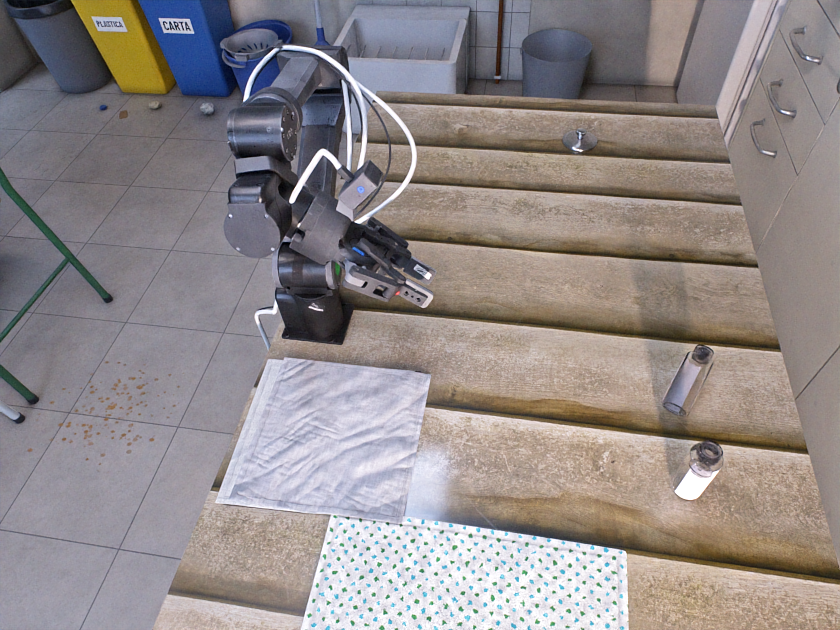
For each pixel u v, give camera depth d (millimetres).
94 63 2736
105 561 1370
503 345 848
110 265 2015
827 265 1290
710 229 983
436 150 1164
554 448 741
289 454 749
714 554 650
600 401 781
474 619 616
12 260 2055
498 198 1060
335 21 2607
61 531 1421
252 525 696
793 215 1472
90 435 1588
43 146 2511
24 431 1607
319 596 638
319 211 636
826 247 1302
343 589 641
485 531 674
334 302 833
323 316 834
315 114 835
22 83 2879
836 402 1205
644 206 1028
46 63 2683
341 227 642
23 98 2784
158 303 1890
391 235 724
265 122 585
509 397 792
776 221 1565
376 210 783
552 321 872
